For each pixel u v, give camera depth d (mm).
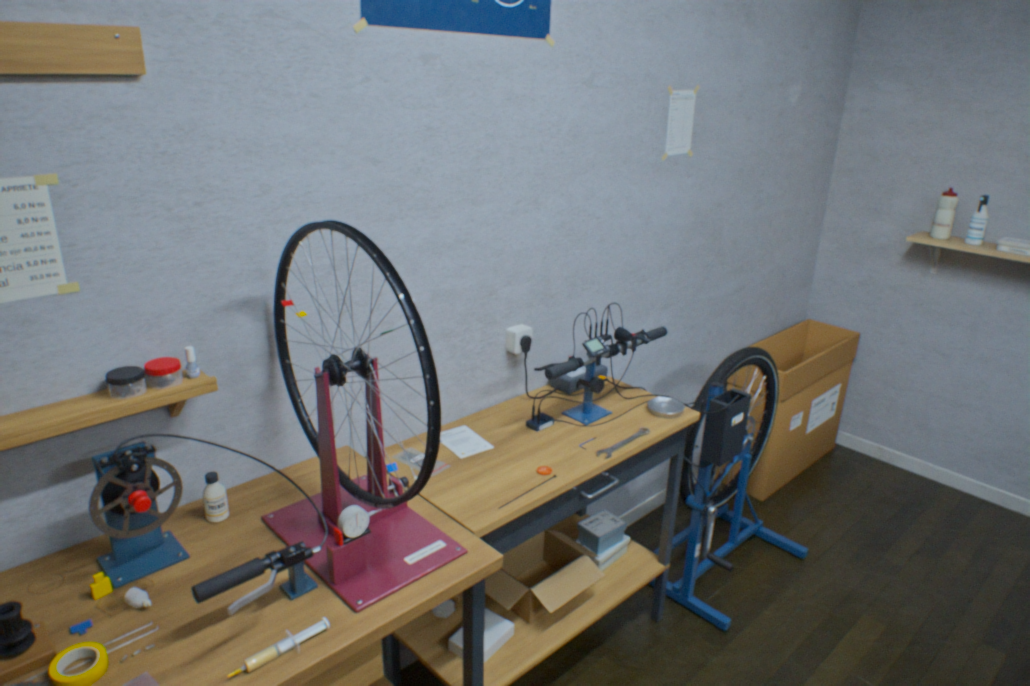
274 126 1488
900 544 2905
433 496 1726
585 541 2359
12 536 1358
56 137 1228
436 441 1251
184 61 1334
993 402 3120
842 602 2578
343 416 1821
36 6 1157
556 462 1889
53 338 1313
